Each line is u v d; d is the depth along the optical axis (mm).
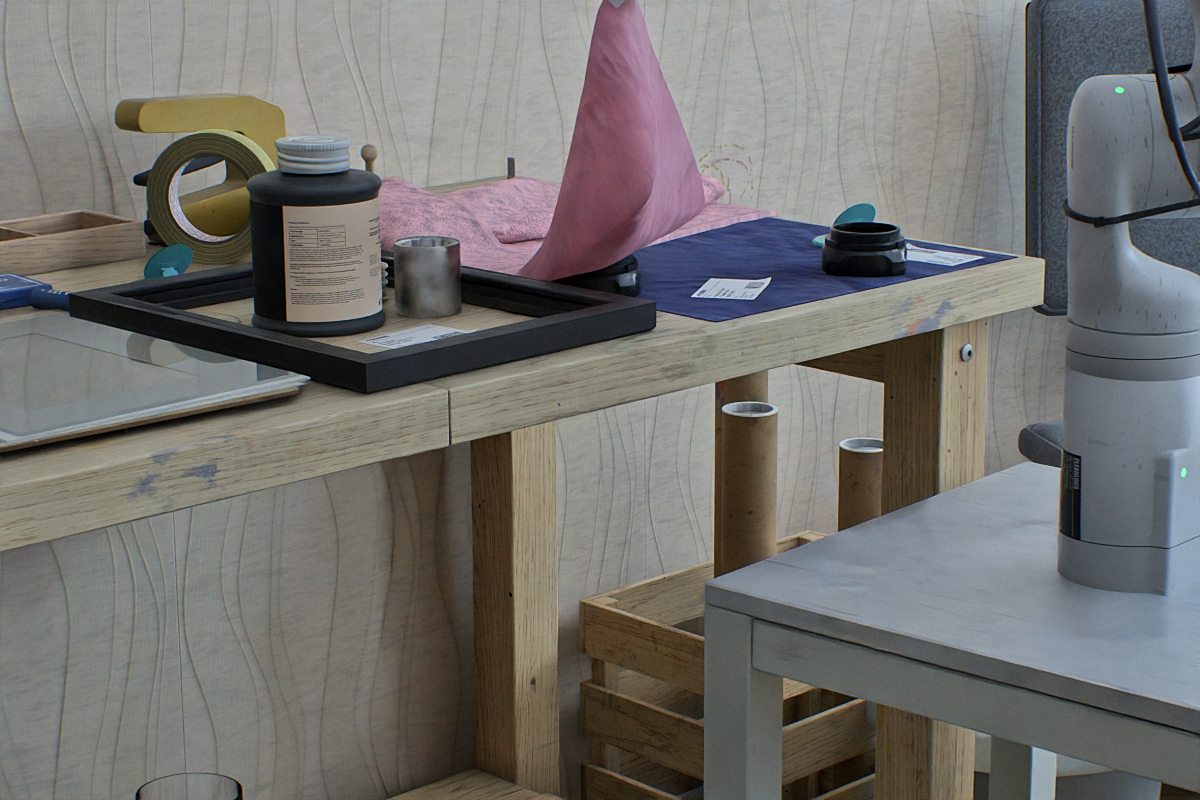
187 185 2108
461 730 2437
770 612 1632
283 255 1655
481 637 2375
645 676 2537
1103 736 1481
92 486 1355
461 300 1772
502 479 2314
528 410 1571
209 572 2193
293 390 1486
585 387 1603
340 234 1653
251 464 1427
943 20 2766
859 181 2713
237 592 2218
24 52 1979
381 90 2235
